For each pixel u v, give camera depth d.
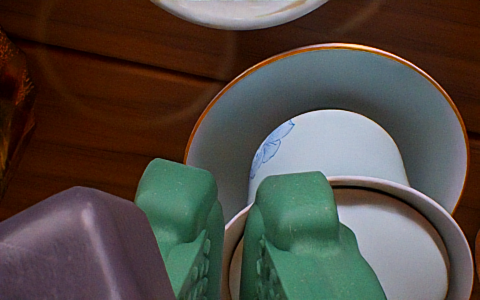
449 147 0.488
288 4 0.437
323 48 0.450
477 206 0.532
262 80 0.470
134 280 0.112
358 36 0.475
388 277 0.434
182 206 0.248
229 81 0.489
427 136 0.490
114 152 0.509
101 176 0.517
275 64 0.462
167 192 0.249
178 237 0.249
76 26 0.469
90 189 0.112
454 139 0.483
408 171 0.503
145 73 0.484
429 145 0.492
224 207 0.509
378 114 0.485
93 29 0.470
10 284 0.110
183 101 0.493
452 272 0.454
